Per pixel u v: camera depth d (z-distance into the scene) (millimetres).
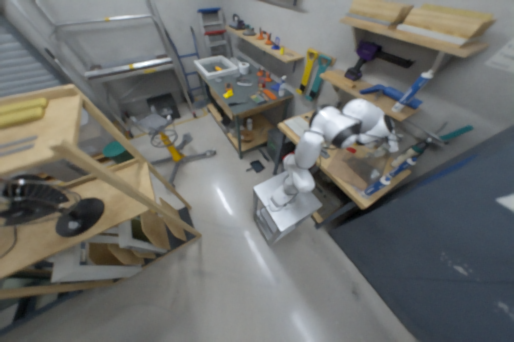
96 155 2157
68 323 1283
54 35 1899
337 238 1592
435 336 1053
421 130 1024
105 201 888
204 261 1562
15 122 521
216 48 2902
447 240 761
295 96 1914
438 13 679
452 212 699
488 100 759
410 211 856
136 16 2034
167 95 2842
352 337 1259
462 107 838
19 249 737
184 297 1394
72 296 1251
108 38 2139
